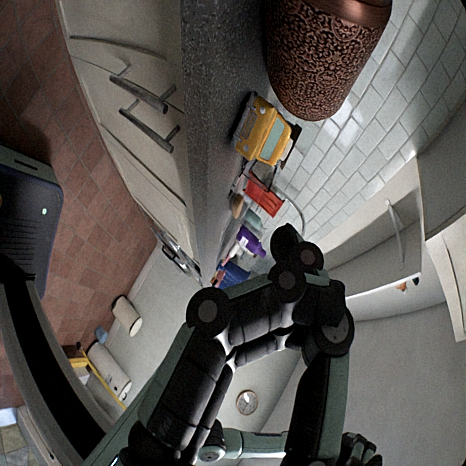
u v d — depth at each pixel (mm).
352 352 1343
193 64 142
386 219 690
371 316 1278
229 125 245
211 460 409
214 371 73
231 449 443
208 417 81
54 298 882
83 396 376
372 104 445
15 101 213
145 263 2333
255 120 241
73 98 543
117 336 2027
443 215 223
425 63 170
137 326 1921
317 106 181
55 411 232
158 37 185
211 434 442
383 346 987
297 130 407
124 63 249
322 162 798
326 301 79
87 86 447
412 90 275
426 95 232
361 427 740
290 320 91
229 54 143
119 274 1795
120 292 1973
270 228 1528
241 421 1945
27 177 326
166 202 687
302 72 138
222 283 1808
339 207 890
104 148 931
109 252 1464
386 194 619
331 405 57
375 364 978
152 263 2347
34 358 272
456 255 191
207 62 133
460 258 175
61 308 990
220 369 77
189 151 255
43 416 176
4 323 195
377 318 1220
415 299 743
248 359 103
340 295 79
